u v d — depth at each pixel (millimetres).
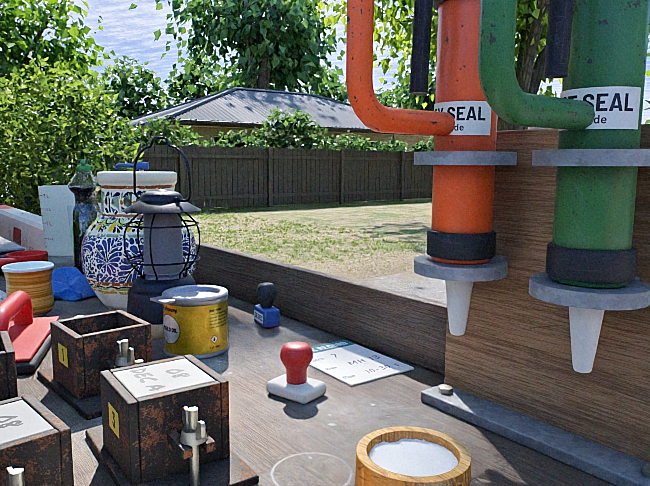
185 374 519
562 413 563
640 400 503
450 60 526
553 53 401
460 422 603
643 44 422
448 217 543
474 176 532
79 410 615
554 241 467
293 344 665
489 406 615
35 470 399
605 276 436
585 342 466
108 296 998
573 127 421
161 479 476
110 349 652
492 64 357
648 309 492
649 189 484
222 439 508
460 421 606
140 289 889
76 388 636
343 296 882
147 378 509
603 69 422
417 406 642
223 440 508
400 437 495
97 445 533
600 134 427
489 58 357
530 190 571
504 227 598
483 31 359
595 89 425
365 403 649
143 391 480
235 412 624
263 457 529
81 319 706
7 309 769
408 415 619
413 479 418
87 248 991
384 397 667
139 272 909
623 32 415
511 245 593
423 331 756
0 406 449
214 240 8359
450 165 536
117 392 480
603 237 436
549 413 574
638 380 503
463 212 536
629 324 505
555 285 455
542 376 577
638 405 505
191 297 784
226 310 820
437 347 739
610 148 427
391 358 792
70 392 655
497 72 358
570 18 398
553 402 569
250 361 784
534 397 586
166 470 480
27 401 459
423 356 760
